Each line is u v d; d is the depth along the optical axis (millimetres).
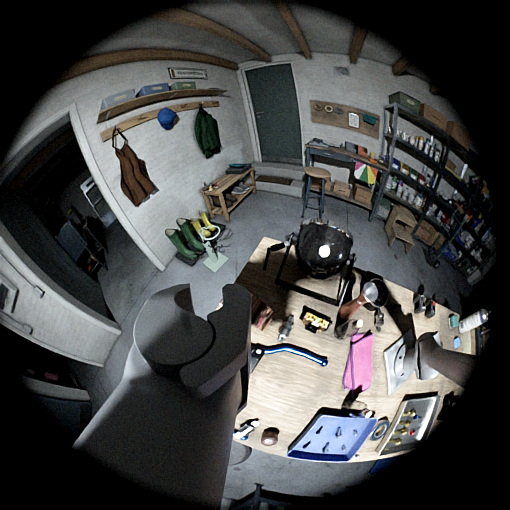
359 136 1034
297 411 161
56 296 361
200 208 1795
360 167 1048
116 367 777
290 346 279
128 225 1017
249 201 2119
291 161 2112
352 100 629
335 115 994
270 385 224
